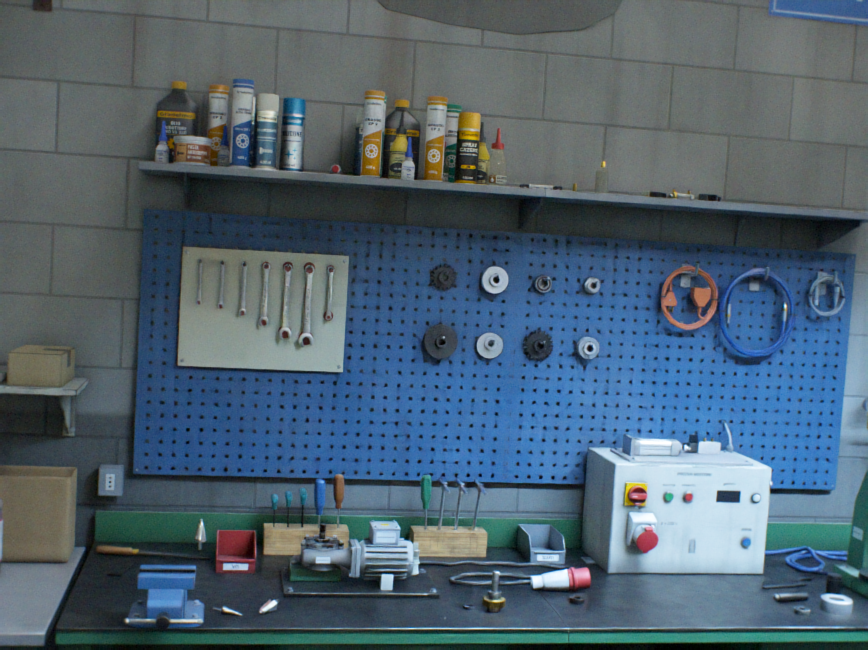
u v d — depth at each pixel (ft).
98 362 10.571
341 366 10.840
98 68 10.361
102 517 10.588
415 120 10.583
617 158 11.283
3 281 10.366
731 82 11.427
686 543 10.683
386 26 10.784
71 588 10.444
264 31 10.591
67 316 10.490
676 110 11.350
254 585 9.582
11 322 10.407
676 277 11.408
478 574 10.229
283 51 10.636
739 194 11.537
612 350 11.352
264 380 10.774
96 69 10.359
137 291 10.581
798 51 11.525
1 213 10.316
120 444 10.666
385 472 11.050
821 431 11.822
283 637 8.594
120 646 10.818
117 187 10.475
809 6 11.498
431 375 11.052
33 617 8.658
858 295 11.857
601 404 11.378
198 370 10.659
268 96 9.859
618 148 11.277
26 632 8.332
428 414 11.078
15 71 10.238
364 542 9.633
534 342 11.144
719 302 11.510
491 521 11.249
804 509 11.947
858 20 11.603
